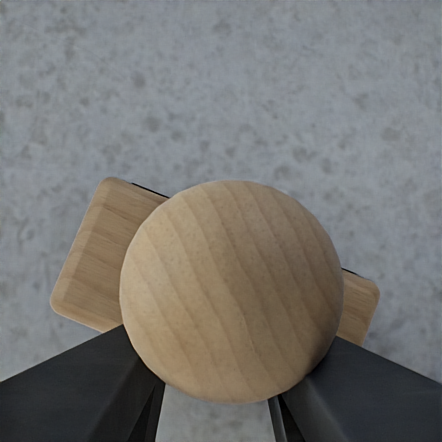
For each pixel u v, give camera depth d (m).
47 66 0.177
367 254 0.174
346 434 0.083
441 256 0.175
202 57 0.178
